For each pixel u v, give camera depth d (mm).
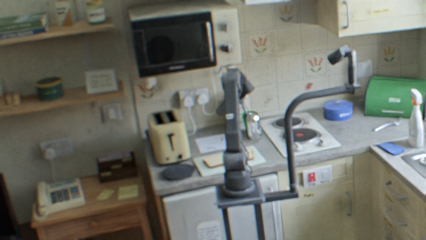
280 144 2819
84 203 2525
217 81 2963
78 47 2577
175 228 2490
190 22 2425
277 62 3083
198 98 2894
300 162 2688
